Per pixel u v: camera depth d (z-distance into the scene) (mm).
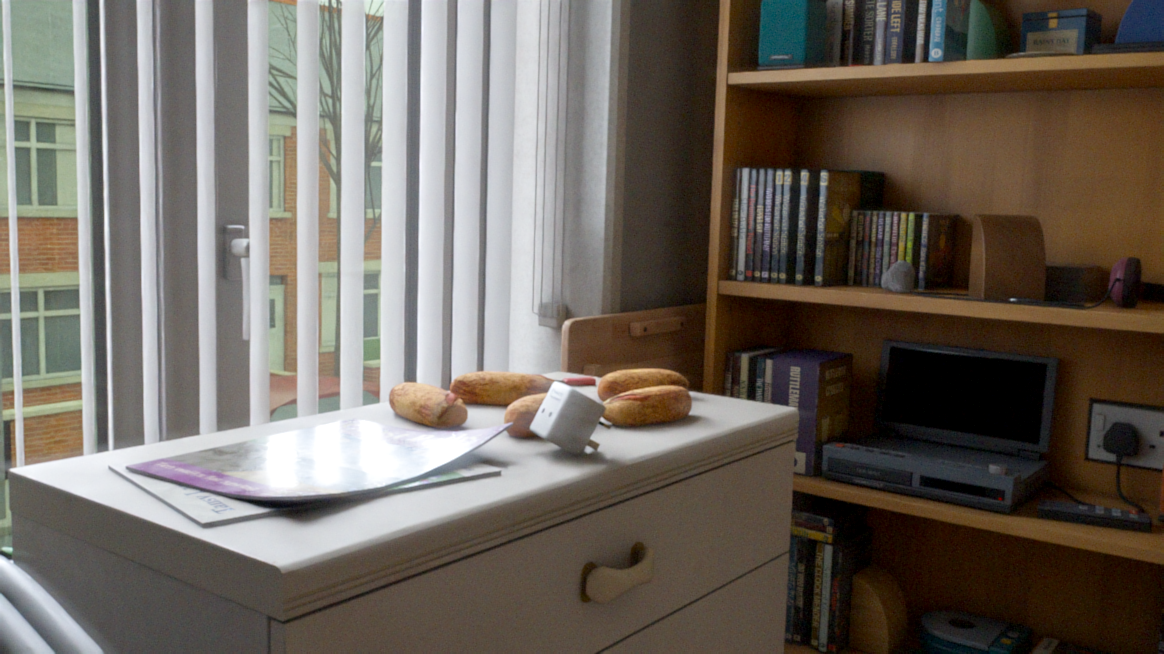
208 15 1292
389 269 1610
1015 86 1714
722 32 1804
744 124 1869
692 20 1943
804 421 1802
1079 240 1754
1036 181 1787
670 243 1955
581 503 992
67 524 895
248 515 827
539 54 1788
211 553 774
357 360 1529
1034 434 1776
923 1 1752
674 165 1941
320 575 752
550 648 978
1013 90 1773
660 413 1214
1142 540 1513
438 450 1024
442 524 847
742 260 1853
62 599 911
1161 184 1678
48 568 922
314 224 1440
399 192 1565
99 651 690
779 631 1363
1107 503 1699
